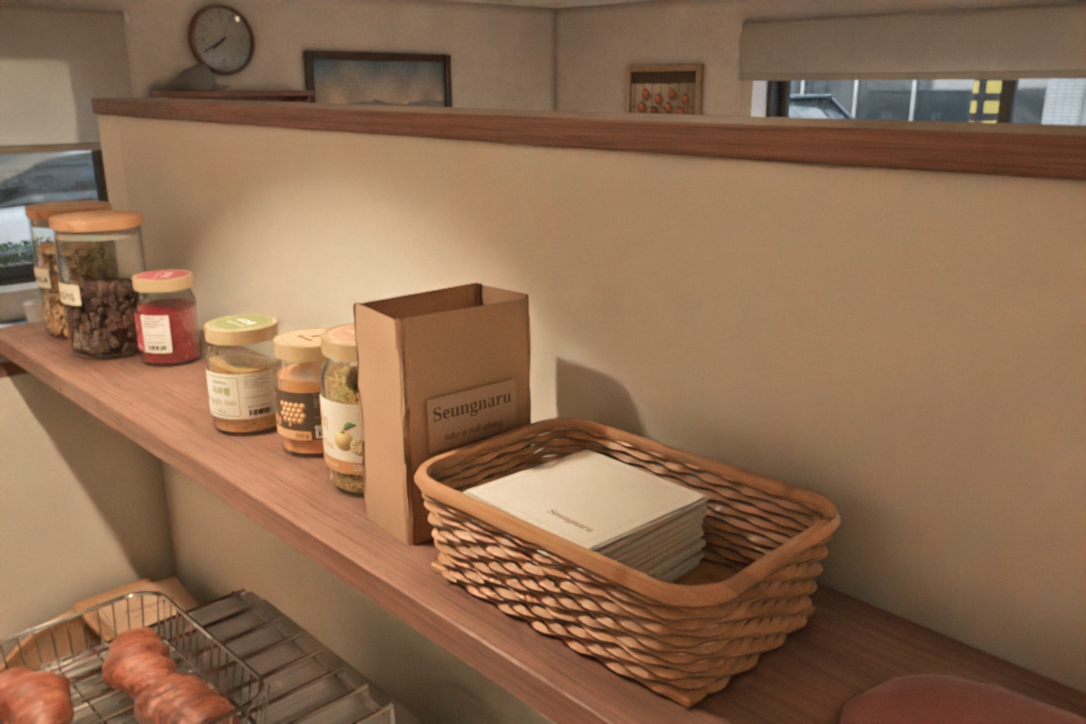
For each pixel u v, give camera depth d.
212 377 0.903
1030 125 0.572
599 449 0.725
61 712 0.811
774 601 0.550
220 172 1.178
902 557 0.601
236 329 0.890
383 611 1.100
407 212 0.911
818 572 0.581
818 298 0.608
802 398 0.631
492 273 0.838
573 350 0.782
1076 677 0.538
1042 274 0.508
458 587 0.644
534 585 0.577
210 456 0.869
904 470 0.588
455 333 0.685
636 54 4.840
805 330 0.619
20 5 3.449
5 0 3.415
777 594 0.545
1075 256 0.495
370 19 4.423
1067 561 0.529
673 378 0.709
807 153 0.587
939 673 0.551
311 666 0.958
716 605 0.500
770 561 0.522
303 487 0.802
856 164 0.566
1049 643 0.545
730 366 0.669
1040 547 0.538
